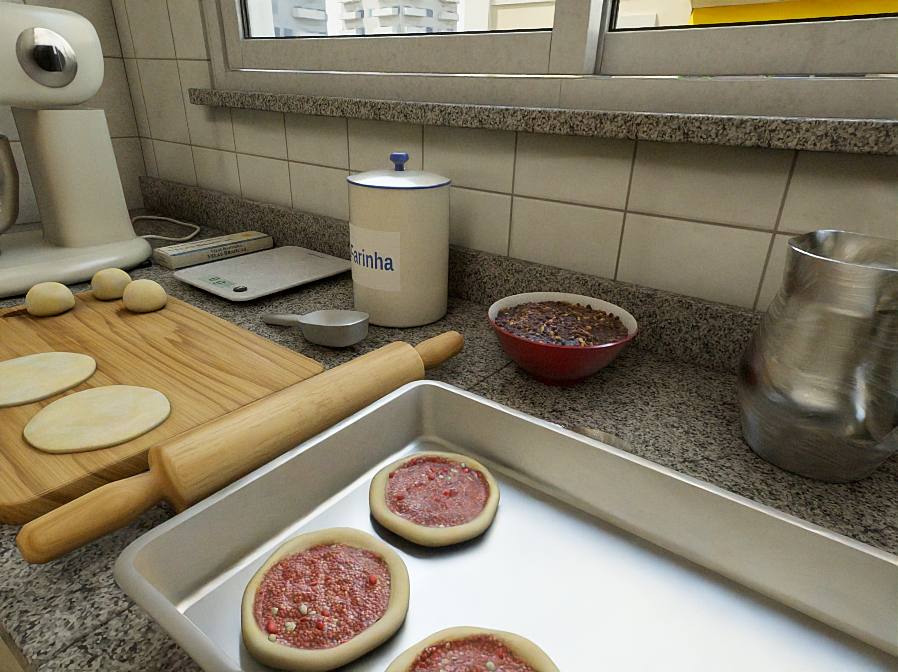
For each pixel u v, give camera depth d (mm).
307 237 982
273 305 774
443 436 481
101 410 479
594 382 593
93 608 333
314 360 581
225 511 346
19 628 322
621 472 392
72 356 569
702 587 351
